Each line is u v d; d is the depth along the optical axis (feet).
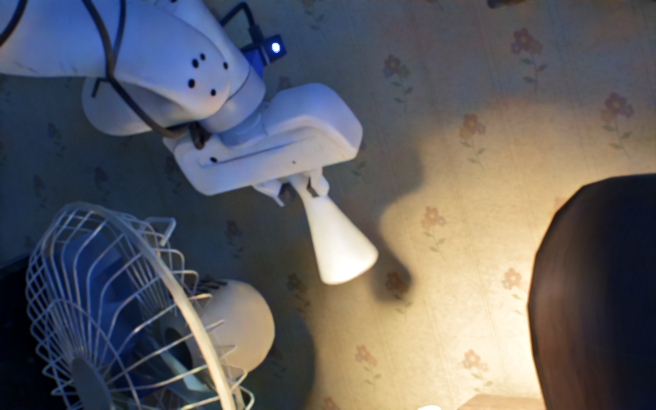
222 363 4.183
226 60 3.664
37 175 6.179
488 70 4.009
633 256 2.436
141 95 3.375
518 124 4.001
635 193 2.598
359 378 5.002
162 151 5.386
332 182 4.706
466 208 4.283
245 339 4.441
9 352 5.809
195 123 3.871
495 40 3.948
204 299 4.450
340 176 4.664
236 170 4.001
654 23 3.541
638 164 3.742
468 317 4.460
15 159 6.272
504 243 4.219
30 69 3.117
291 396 5.361
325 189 4.055
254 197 5.060
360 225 4.682
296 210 4.908
